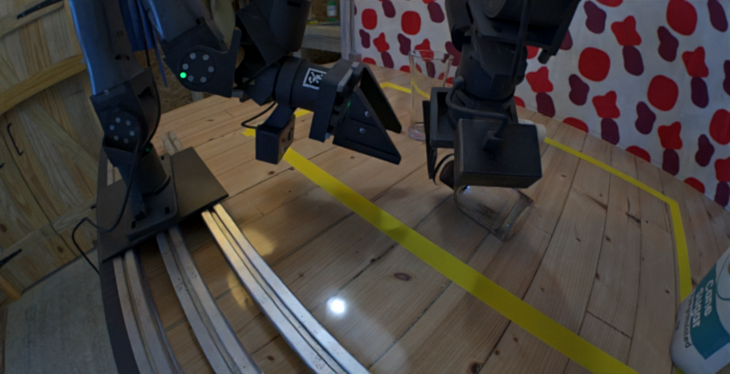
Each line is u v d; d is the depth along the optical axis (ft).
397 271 0.938
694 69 0.982
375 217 1.160
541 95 2.092
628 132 1.610
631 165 1.492
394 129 1.238
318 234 1.084
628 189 1.267
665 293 0.683
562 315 0.733
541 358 0.630
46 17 2.040
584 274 0.851
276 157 1.138
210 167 1.487
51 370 1.910
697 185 1.207
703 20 0.763
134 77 0.790
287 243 1.044
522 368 0.617
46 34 2.164
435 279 0.905
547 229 1.063
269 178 1.393
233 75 0.878
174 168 1.269
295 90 0.967
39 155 2.732
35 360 1.886
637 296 0.716
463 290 0.861
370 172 1.428
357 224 1.129
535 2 0.446
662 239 0.917
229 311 0.795
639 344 0.563
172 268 0.801
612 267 0.852
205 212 1.035
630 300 0.712
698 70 0.956
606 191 1.260
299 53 5.317
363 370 0.580
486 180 0.668
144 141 0.899
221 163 1.519
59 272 3.374
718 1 0.580
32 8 1.746
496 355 0.665
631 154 1.627
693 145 1.170
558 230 1.053
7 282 2.368
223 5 3.976
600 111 1.743
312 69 0.966
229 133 1.838
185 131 1.911
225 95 0.907
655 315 0.625
